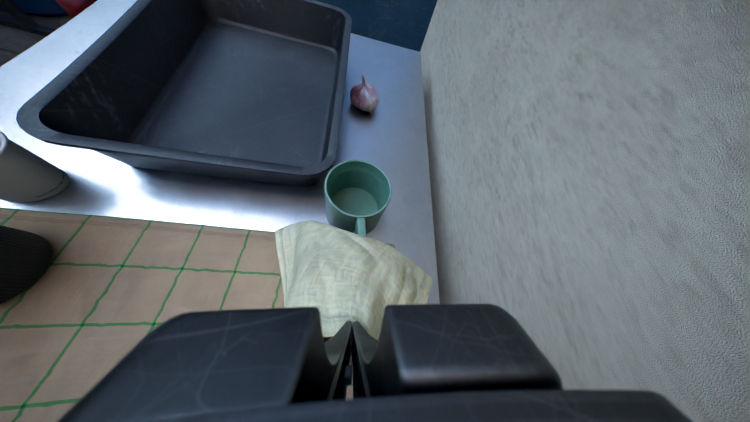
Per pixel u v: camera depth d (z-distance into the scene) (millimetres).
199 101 359
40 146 286
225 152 329
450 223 389
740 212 116
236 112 365
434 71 584
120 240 256
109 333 222
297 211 314
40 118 232
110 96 286
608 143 170
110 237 256
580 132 191
